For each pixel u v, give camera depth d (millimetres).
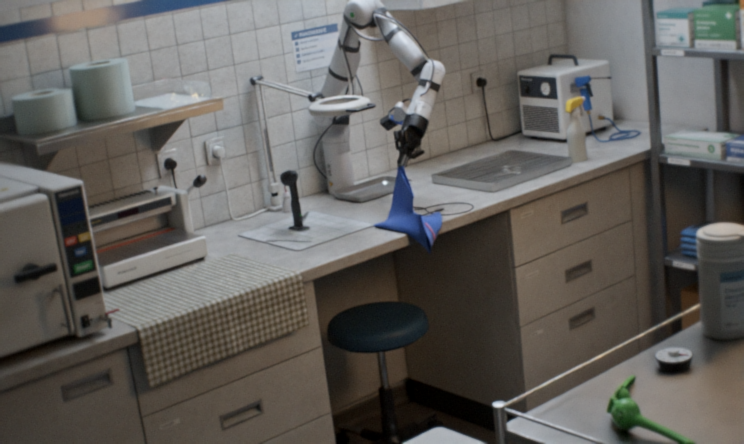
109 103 3361
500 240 3920
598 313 4217
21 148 3417
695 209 4522
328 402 3460
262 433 3319
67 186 2839
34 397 2852
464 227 4041
